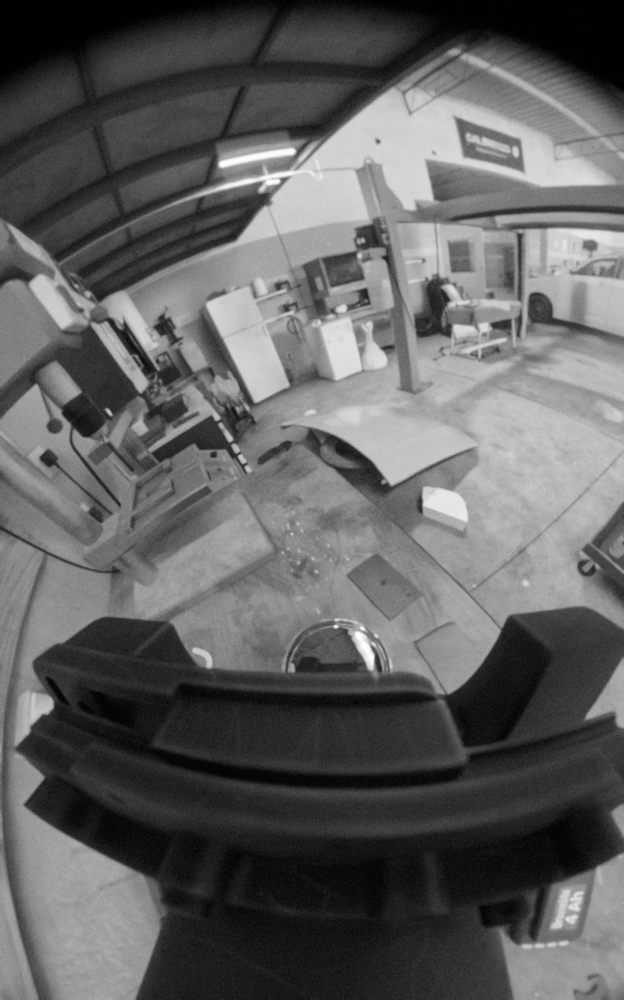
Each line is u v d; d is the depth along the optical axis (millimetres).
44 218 401
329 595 393
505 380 2097
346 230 2256
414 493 1604
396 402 2358
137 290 2099
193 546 513
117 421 754
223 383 3513
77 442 756
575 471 1254
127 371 917
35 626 343
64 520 325
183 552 514
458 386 2245
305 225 2099
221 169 670
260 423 3011
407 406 2255
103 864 176
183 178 644
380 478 1735
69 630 415
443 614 319
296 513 520
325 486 540
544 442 1475
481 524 1317
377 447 1539
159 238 1233
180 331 2724
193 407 1356
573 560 1001
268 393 3367
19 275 105
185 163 514
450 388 2259
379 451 1500
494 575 1138
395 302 1694
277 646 372
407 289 1575
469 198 774
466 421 1869
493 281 6982
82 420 254
